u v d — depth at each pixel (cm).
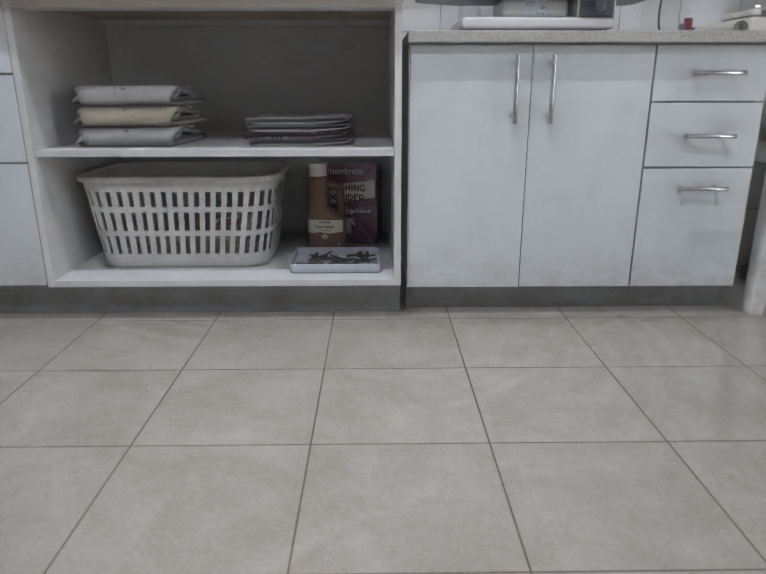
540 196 174.6
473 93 166.3
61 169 181.1
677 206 175.9
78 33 192.0
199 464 112.1
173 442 119.0
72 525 96.6
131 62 214.7
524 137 169.8
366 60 215.6
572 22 167.6
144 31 211.9
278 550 91.4
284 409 131.1
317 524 96.8
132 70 215.5
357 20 205.2
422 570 87.6
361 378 144.9
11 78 160.7
